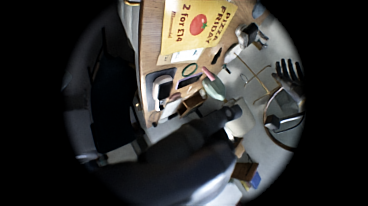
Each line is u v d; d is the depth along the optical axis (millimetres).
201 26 178
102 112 455
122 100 604
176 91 466
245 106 418
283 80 164
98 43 524
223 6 144
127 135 589
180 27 157
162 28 145
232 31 257
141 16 107
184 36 184
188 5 118
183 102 720
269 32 291
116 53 717
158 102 375
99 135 399
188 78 393
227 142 62
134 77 556
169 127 1035
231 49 346
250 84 487
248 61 446
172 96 469
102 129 419
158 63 223
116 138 496
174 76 322
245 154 665
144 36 140
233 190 821
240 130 409
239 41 253
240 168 655
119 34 587
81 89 708
